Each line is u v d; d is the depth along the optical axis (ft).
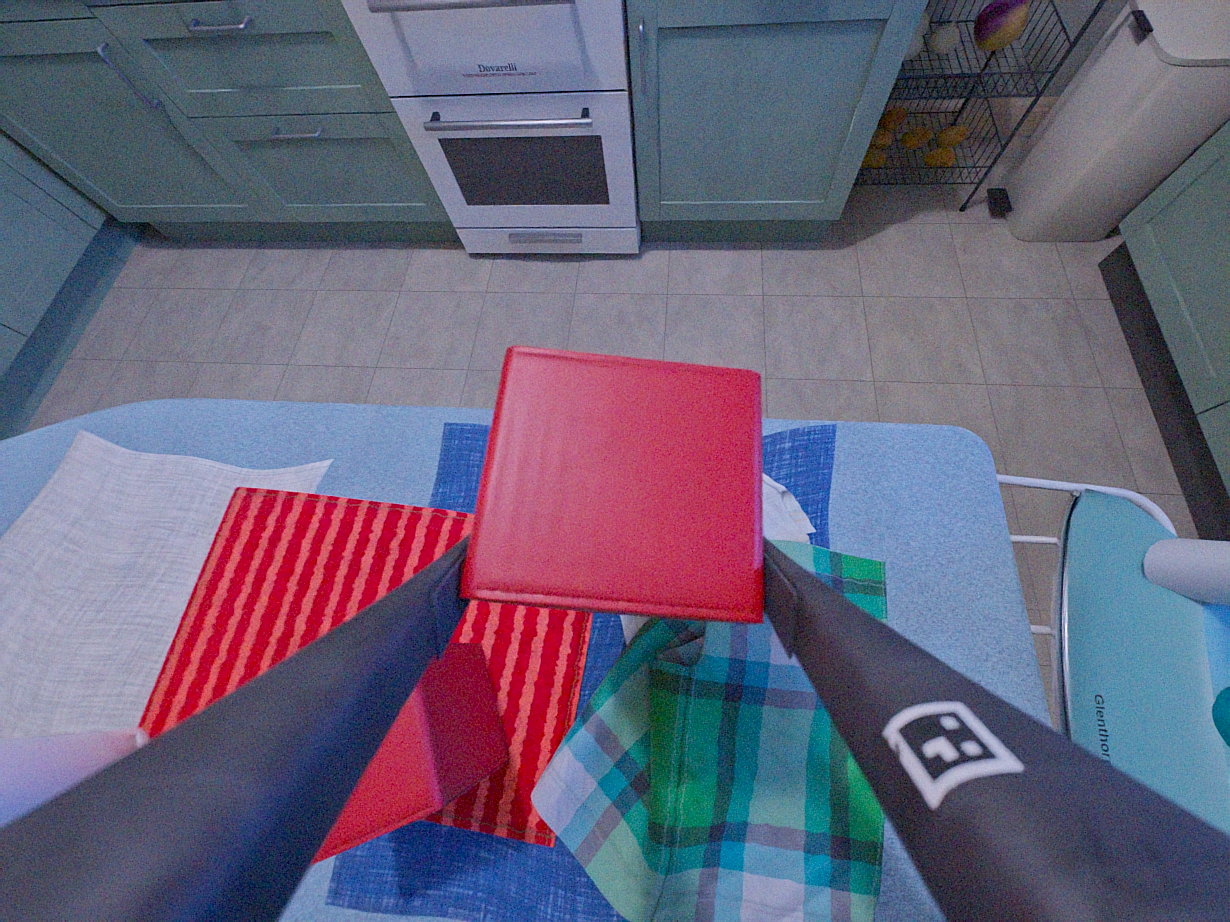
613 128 3.938
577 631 1.137
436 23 3.351
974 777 0.214
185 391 5.076
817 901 0.921
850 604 0.361
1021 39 4.779
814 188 4.400
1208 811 0.804
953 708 0.251
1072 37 4.732
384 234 5.590
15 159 4.707
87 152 4.639
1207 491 3.755
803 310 4.892
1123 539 1.047
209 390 5.058
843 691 0.305
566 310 5.113
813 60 3.462
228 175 4.728
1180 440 3.972
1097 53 4.068
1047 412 4.288
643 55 3.385
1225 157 3.568
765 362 4.694
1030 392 4.373
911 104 5.386
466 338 5.069
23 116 4.341
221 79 3.905
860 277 4.996
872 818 0.964
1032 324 4.637
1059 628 1.109
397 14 3.319
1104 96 3.980
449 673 0.921
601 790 1.004
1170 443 4.052
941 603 1.111
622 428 0.474
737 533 0.447
